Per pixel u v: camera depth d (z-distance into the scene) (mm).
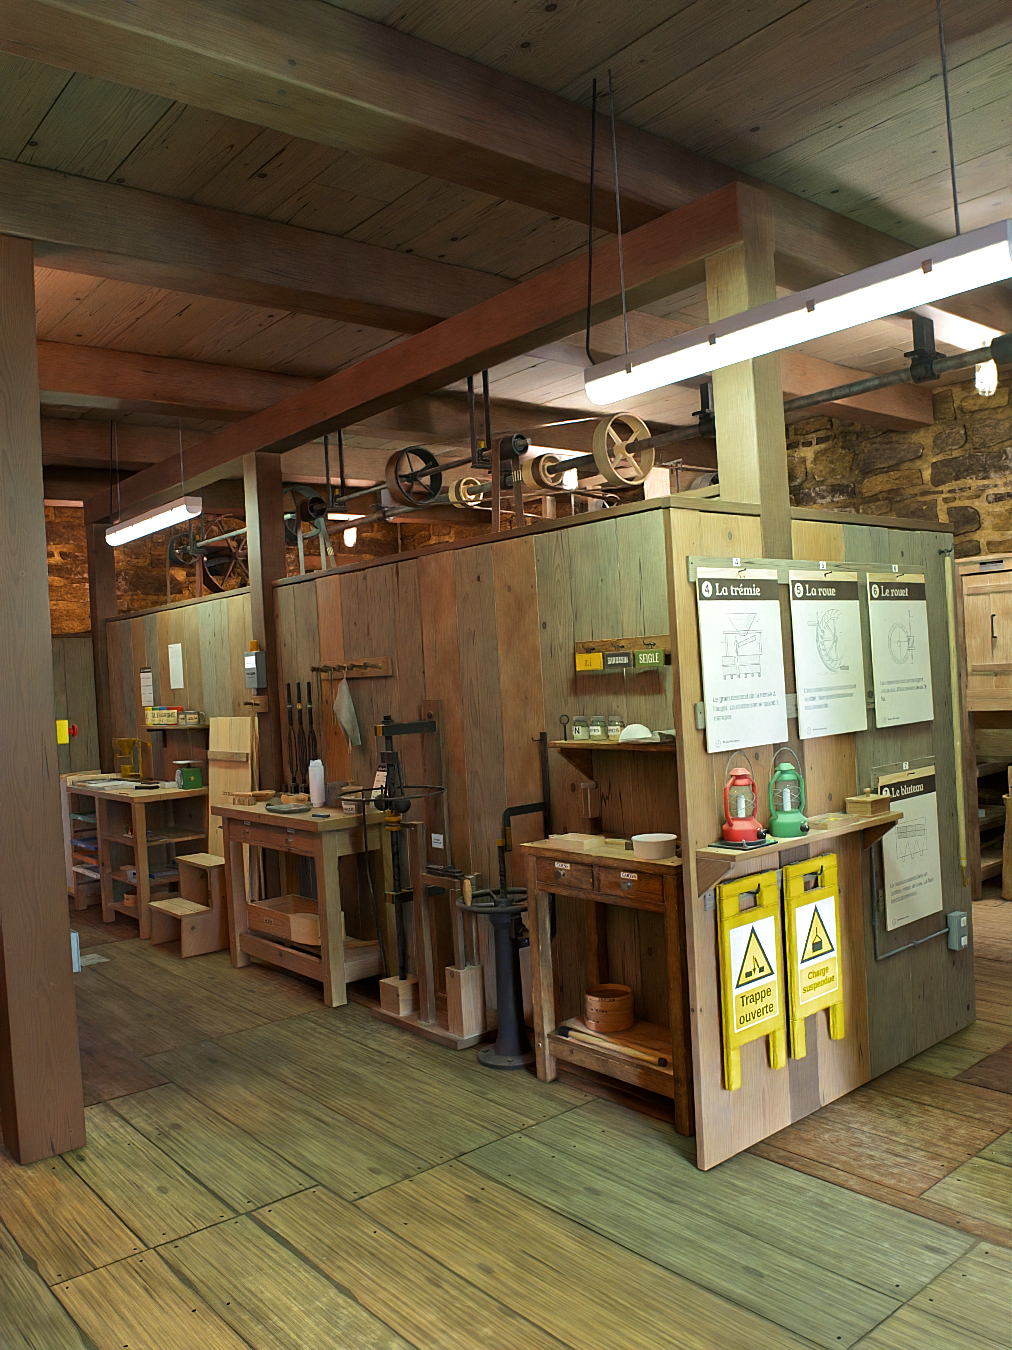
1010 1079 3479
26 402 3326
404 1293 2471
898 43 2941
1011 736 6104
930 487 7050
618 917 3881
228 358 5539
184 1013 4745
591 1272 2516
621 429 7589
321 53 2605
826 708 3387
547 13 2735
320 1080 3859
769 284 3309
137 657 7440
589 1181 2975
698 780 3010
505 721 4329
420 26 2757
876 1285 2381
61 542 9522
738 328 2657
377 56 2714
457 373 4505
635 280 3569
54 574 9472
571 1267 2543
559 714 4076
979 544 6806
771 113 3315
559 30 2814
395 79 2749
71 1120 3341
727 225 3262
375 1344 2278
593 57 2953
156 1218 2882
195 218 3694
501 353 4254
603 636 3872
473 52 2893
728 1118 3054
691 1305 2357
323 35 2610
